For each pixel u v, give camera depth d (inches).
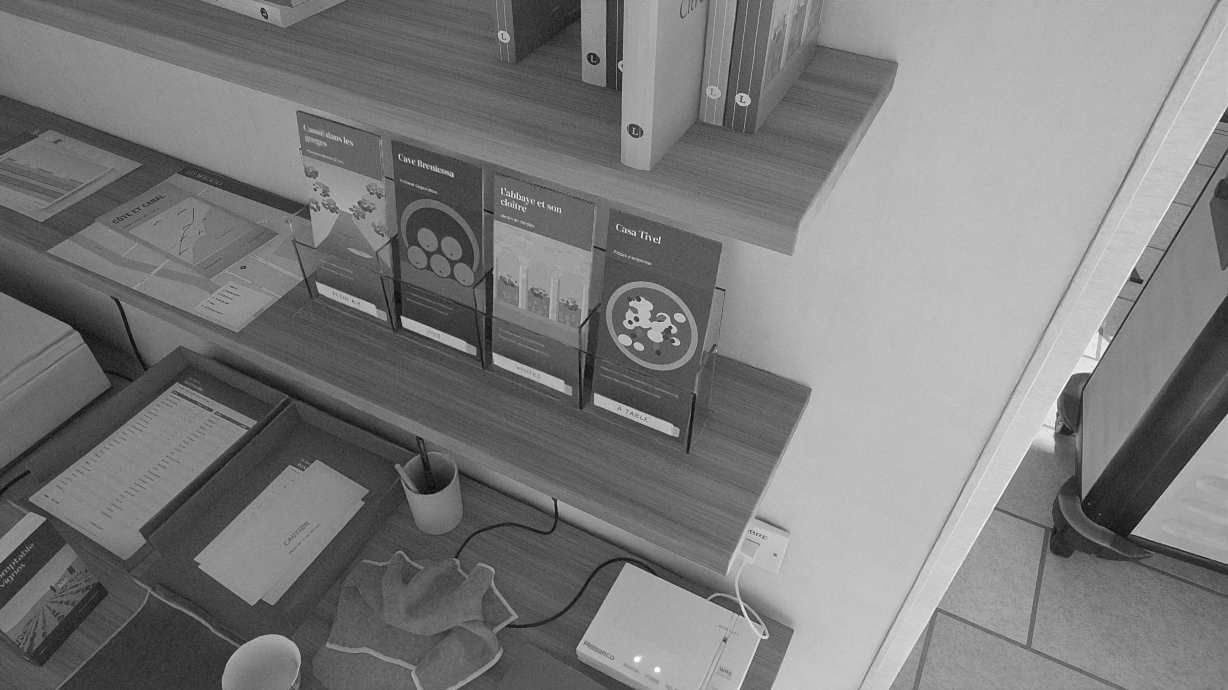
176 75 39.02
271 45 22.91
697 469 29.11
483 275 30.34
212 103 39.06
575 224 27.08
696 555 27.02
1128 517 70.78
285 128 37.62
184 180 41.81
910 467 32.35
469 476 50.48
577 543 46.23
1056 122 21.89
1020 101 21.99
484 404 31.18
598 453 29.56
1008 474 44.18
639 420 29.42
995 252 25.02
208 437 51.05
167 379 54.27
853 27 22.84
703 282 25.96
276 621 42.45
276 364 32.95
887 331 28.77
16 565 37.84
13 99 47.68
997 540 80.98
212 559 44.83
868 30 22.70
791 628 42.77
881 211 25.97
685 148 19.27
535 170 19.66
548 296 29.21
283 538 45.87
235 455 47.91
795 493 36.69
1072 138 21.95
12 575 37.78
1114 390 74.68
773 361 32.27
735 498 28.24
